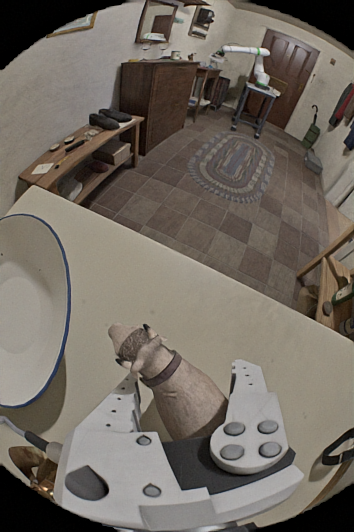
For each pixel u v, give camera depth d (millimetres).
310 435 126
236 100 2463
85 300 161
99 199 1267
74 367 134
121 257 185
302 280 1252
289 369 161
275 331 177
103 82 822
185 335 164
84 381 131
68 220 192
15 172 696
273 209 1502
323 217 1637
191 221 1297
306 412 140
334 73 1062
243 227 1352
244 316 179
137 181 1390
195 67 1141
